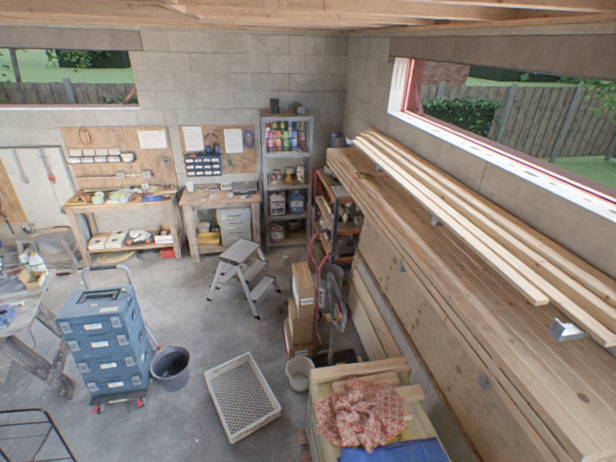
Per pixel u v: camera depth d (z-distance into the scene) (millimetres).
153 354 2832
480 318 1370
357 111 3743
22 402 2568
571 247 1360
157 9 1860
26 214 4005
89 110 3694
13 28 3234
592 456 927
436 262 1715
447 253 1792
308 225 4441
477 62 1823
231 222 4037
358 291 3265
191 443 2343
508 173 1659
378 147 2781
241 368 2882
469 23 1870
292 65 3877
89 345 2241
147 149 3994
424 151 2414
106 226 4374
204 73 3740
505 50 1628
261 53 3755
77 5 1785
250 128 4068
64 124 3712
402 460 1565
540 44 1438
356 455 1544
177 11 1751
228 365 2854
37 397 2607
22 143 3722
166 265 4160
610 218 1212
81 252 3949
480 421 1757
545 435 1039
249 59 3760
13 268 4005
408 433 1682
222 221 4007
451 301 1485
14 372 2793
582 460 927
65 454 2259
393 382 1875
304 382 2635
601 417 1015
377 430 1645
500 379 1216
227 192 4106
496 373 1235
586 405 1047
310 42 3798
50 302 3531
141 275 3972
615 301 1088
